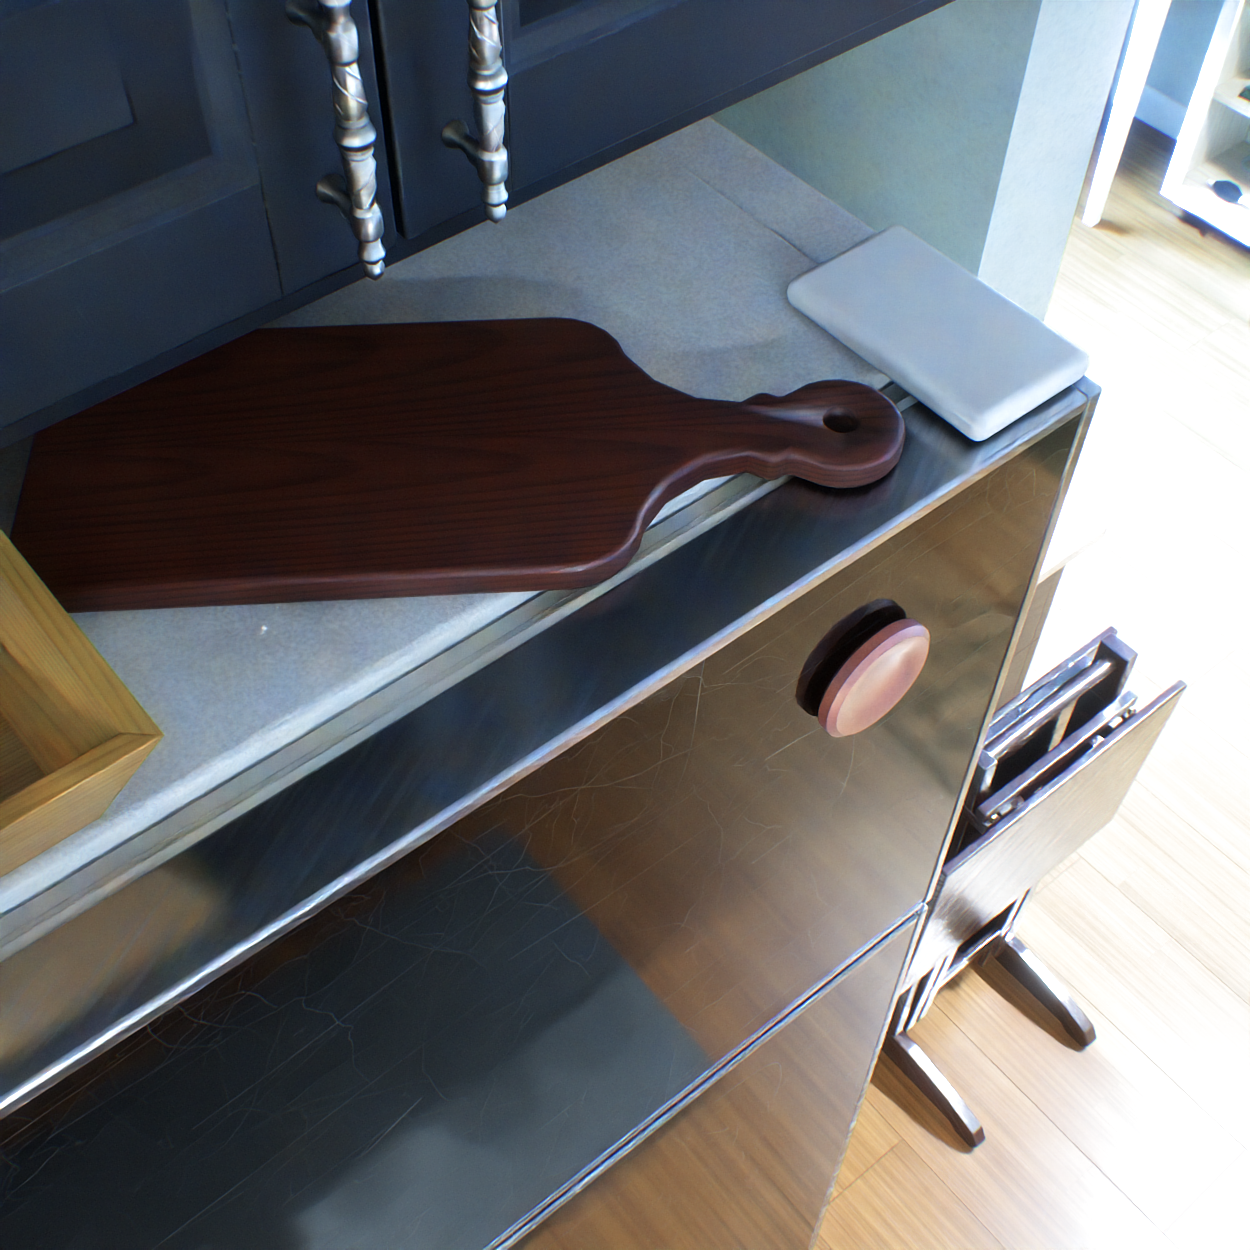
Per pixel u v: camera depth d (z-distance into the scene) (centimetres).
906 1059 231.7
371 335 74.8
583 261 81.2
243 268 61.1
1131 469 318.1
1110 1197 225.0
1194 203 361.1
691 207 84.2
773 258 81.5
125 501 67.7
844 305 76.5
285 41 55.9
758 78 77.0
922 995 223.2
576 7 64.9
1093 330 345.3
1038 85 97.8
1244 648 289.0
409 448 69.9
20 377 57.5
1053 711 183.1
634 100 69.4
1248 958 249.1
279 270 62.4
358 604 66.4
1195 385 334.2
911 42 102.2
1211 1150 229.5
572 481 68.7
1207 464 319.2
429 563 65.6
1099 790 201.9
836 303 76.6
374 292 79.4
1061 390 74.7
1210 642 289.8
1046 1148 229.4
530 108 65.6
